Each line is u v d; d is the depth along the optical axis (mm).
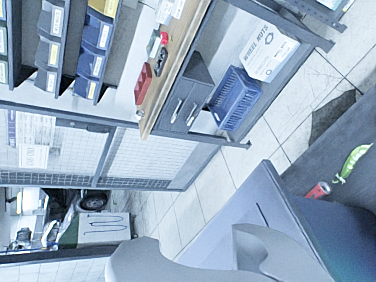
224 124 1946
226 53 1944
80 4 1460
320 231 302
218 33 1806
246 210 330
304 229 256
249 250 138
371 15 1376
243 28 1826
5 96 1751
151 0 1538
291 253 108
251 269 137
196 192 2785
